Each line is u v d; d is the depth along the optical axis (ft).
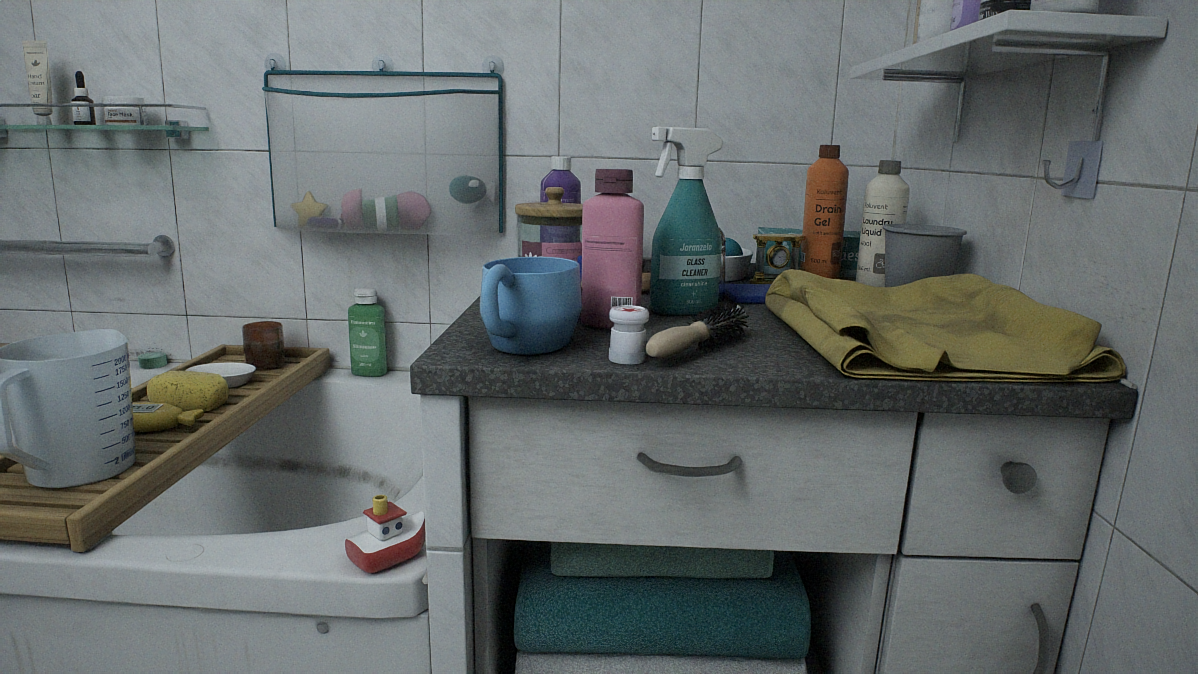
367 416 4.681
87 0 4.426
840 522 2.488
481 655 2.739
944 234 3.218
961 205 3.546
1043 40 2.333
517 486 2.500
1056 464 2.409
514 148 4.556
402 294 4.811
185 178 4.676
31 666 2.740
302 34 4.434
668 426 2.426
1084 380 2.302
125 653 2.704
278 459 4.807
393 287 4.802
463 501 2.482
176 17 4.434
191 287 4.854
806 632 2.781
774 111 4.443
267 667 2.691
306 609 2.576
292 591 2.560
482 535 2.551
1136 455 2.261
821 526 2.494
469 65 4.444
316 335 4.902
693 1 4.308
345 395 4.698
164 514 4.920
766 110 4.444
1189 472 2.036
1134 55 2.315
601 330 2.822
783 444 2.427
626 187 2.712
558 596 2.823
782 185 4.549
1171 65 2.148
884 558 2.579
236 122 4.578
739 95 4.428
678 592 2.835
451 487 2.444
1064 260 2.685
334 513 4.734
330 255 4.765
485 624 2.705
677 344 2.362
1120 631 2.292
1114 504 2.355
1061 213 2.711
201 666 2.703
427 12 4.378
